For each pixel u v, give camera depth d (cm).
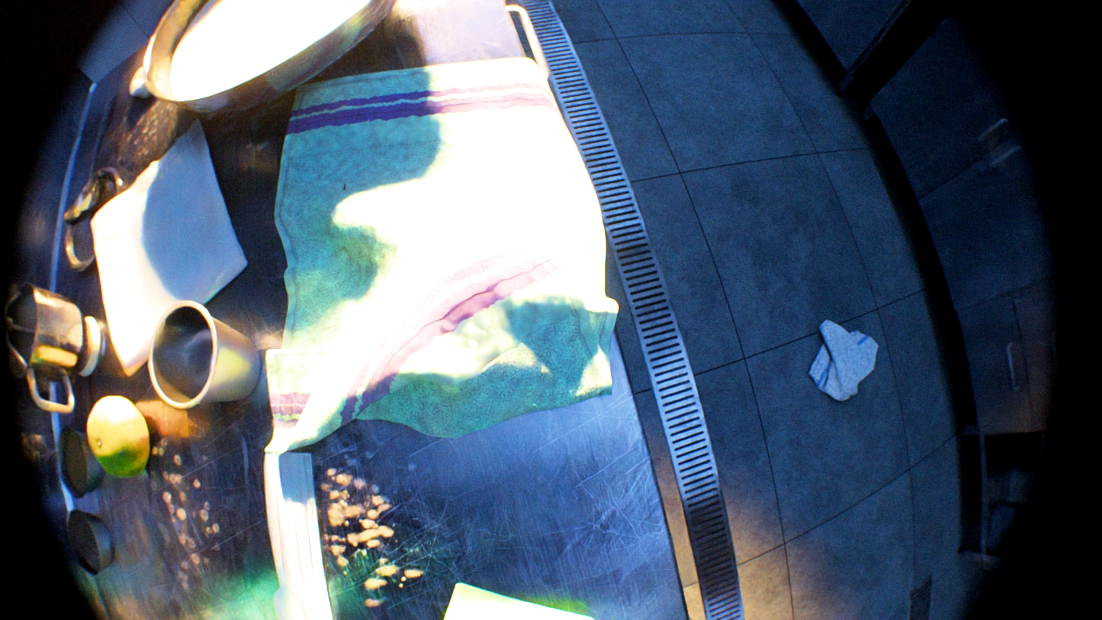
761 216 131.2
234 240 37.2
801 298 126.8
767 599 110.4
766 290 127.0
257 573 32.8
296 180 38.9
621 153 134.0
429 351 28.7
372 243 33.8
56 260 38.0
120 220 37.6
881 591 108.8
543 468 35.2
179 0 34.2
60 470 30.0
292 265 37.1
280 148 40.1
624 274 127.0
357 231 34.0
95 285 37.5
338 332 36.1
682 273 127.5
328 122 39.9
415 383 31.7
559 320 33.4
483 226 33.4
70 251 37.8
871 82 145.1
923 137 105.0
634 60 141.1
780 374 122.7
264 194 39.2
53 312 26.9
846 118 140.2
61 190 39.1
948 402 120.8
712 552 113.6
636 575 33.6
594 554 33.9
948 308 127.2
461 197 35.7
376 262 34.2
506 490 34.8
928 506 114.0
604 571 33.7
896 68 119.7
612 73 139.8
